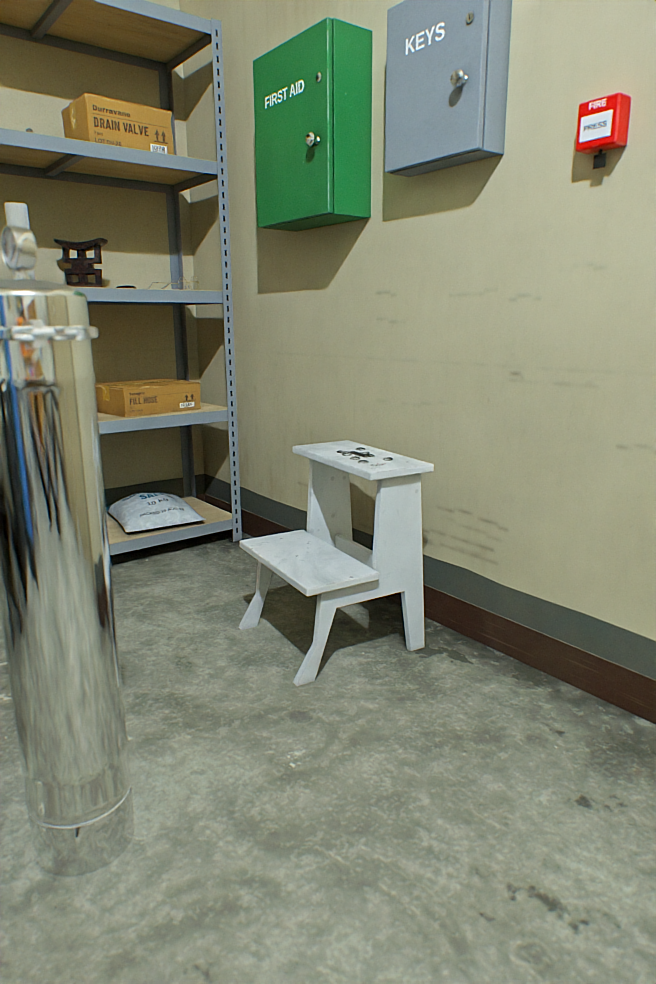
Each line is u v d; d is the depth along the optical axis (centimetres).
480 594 174.1
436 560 185.1
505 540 164.8
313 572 159.1
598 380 138.9
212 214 252.3
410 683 157.0
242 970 87.6
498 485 163.9
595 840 109.2
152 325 264.9
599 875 102.3
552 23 134.9
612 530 141.6
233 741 135.6
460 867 103.9
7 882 101.7
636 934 92.4
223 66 231.1
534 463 154.6
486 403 163.0
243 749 133.1
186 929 93.6
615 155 128.9
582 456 144.5
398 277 180.1
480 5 137.1
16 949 90.8
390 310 184.4
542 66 138.0
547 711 145.3
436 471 179.9
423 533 187.7
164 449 278.1
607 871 103.0
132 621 190.6
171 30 220.5
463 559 177.0
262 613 195.3
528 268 147.9
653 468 132.5
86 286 227.1
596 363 138.6
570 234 138.8
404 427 187.2
